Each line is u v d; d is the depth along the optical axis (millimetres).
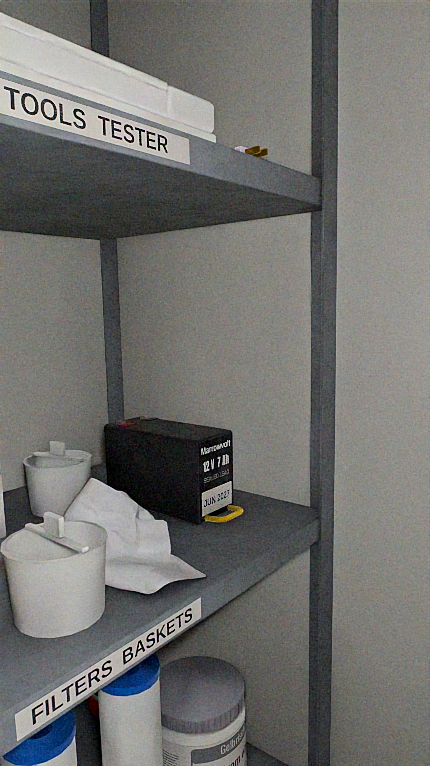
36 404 774
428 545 598
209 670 678
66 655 374
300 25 615
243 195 501
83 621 404
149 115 391
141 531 497
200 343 766
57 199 502
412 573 614
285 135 644
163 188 465
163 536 499
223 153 438
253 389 719
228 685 650
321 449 598
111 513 519
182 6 713
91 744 755
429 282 563
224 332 737
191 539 560
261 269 688
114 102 366
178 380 801
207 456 595
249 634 776
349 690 684
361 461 636
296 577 713
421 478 594
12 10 701
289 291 667
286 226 659
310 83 617
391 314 592
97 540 443
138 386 855
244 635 782
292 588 719
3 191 462
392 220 579
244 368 724
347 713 690
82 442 842
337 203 615
